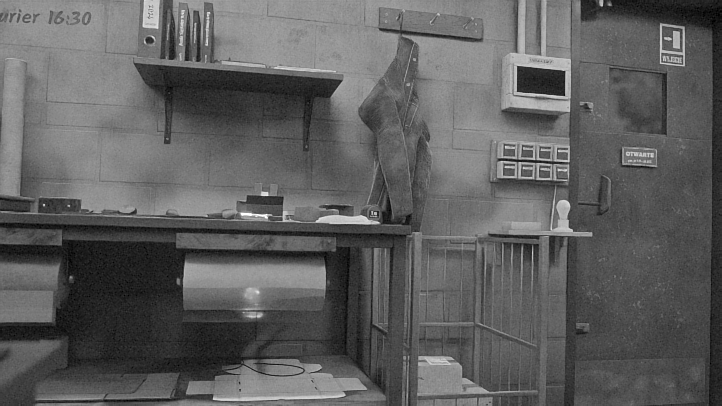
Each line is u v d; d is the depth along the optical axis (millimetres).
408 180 2268
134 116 2225
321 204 2368
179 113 2259
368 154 2415
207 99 2284
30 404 550
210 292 1631
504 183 2540
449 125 2495
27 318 1545
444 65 2496
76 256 2166
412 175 2297
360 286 2392
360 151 2408
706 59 3006
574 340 2587
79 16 2192
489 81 2539
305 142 2355
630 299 2871
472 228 2503
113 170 2203
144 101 2234
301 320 2338
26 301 1546
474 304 2447
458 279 2483
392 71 2306
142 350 2207
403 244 1707
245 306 1680
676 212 2941
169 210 1962
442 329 2461
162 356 2222
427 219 2460
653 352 2892
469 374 2483
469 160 2509
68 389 1682
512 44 2568
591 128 2850
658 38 2947
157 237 1571
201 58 2280
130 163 2217
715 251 2963
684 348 2931
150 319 2217
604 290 2842
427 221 2460
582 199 2829
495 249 2523
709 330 2965
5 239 1488
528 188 2564
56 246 2153
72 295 2160
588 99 2851
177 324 2237
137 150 2223
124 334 2196
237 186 2298
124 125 2216
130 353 2198
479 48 2532
